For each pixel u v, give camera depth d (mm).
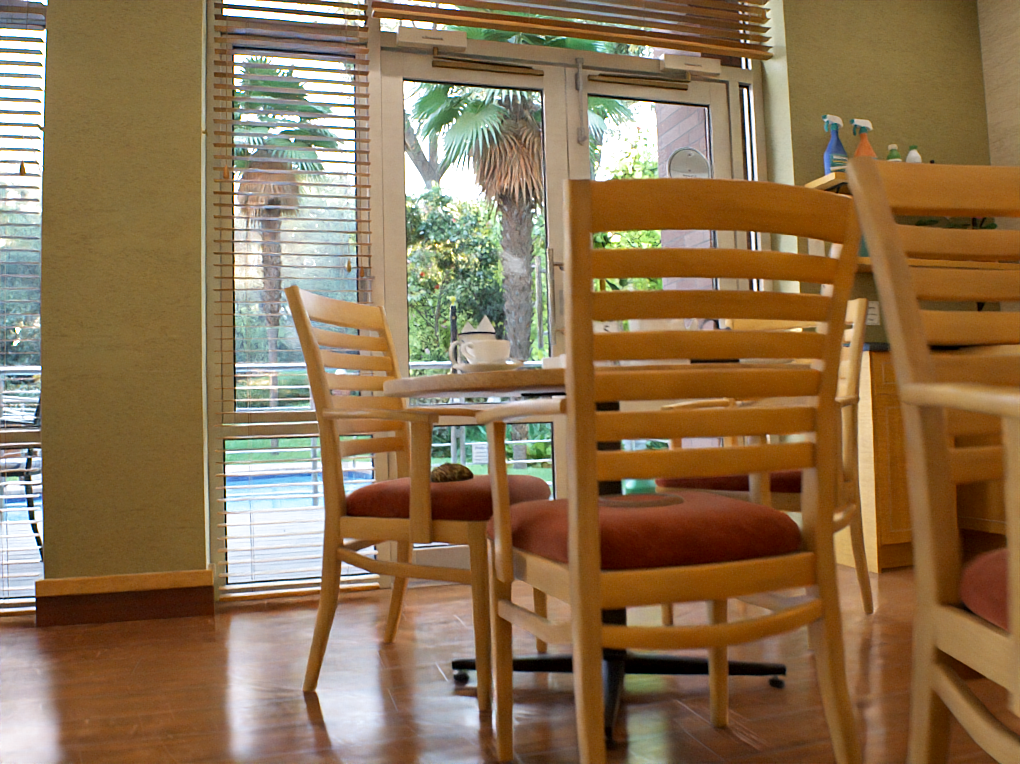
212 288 2919
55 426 2583
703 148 4589
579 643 1138
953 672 896
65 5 2644
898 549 3122
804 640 2192
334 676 2012
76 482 2593
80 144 2641
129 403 2649
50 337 2591
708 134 3552
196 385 2711
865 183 1016
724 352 1164
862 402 3082
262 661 2147
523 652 2179
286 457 13408
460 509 1776
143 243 2684
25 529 4897
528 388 1558
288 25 3036
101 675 2035
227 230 2876
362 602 2816
